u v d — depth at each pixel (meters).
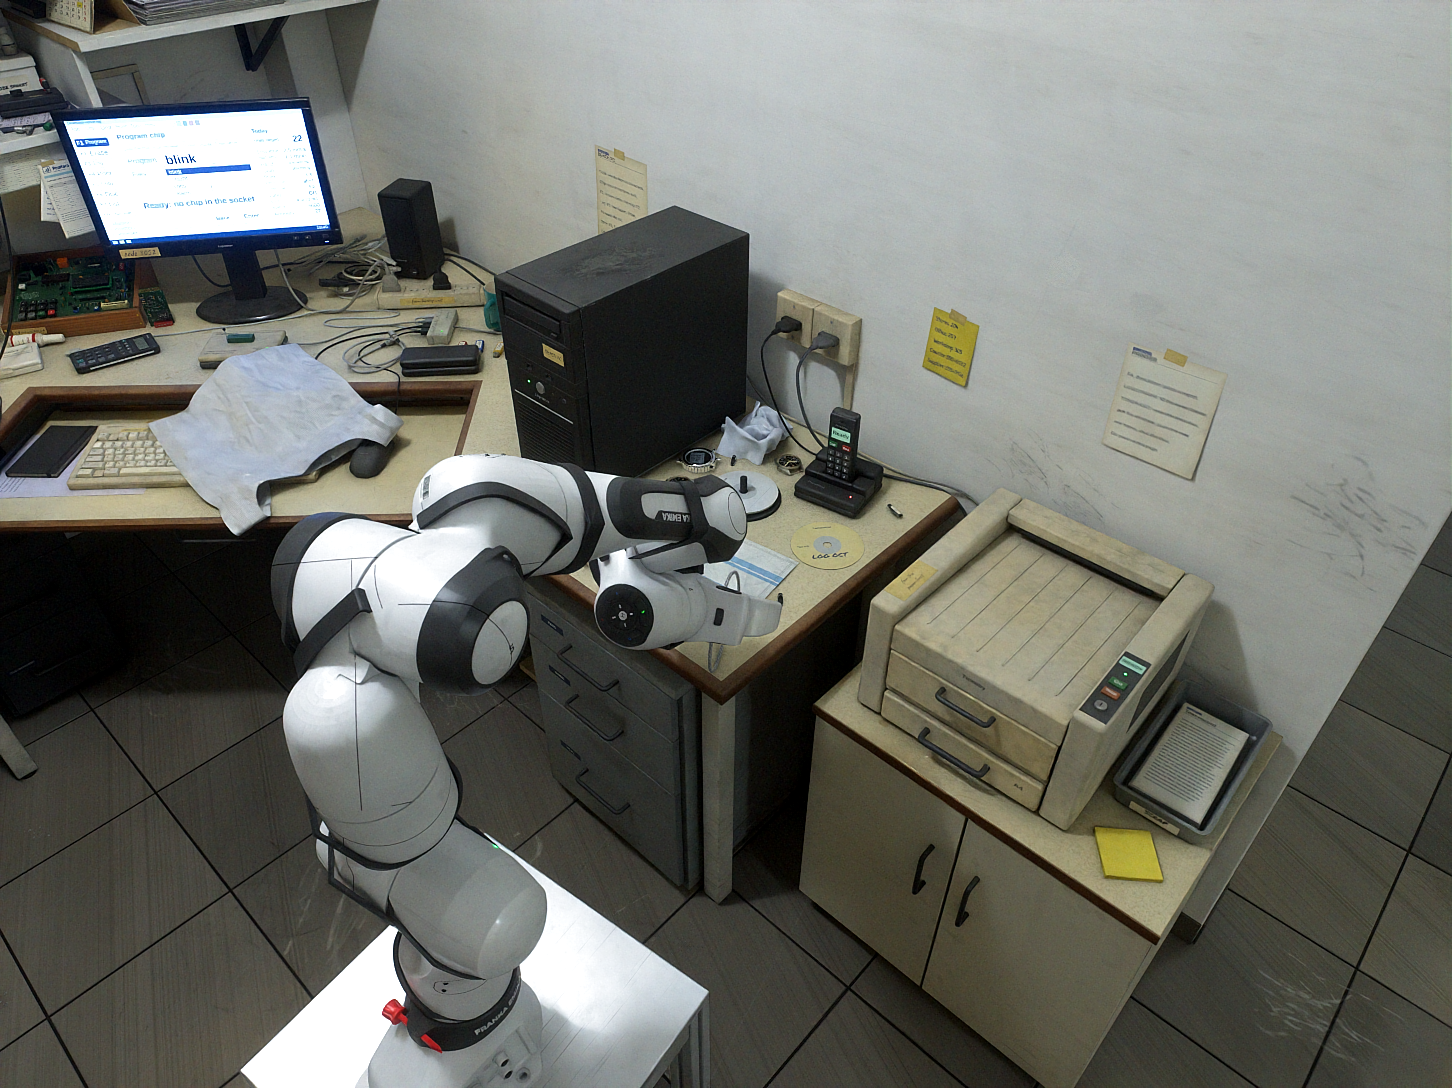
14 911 1.924
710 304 1.686
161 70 2.357
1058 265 1.427
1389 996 1.819
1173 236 1.298
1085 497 1.582
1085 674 1.350
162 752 2.219
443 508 0.803
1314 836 2.078
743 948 1.879
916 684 1.436
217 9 2.049
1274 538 1.398
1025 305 1.494
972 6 1.336
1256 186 1.203
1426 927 1.924
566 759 2.010
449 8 2.099
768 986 1.823
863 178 1.586
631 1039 1.177
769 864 2.016
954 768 1.469
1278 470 1.348
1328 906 1.956
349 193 2.680
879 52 1.463
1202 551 1.485
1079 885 1.329
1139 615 1.458
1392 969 1.859
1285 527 1.379
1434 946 1.894
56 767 2.185
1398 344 1.178
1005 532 1.608
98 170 1.974
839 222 1.660
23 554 2.110
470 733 2.267
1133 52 1.227
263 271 2.398
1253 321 1.279
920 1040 1.752
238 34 2.432
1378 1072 1.717
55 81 2.075
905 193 1.546
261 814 2.097
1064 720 1.281
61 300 2.160
